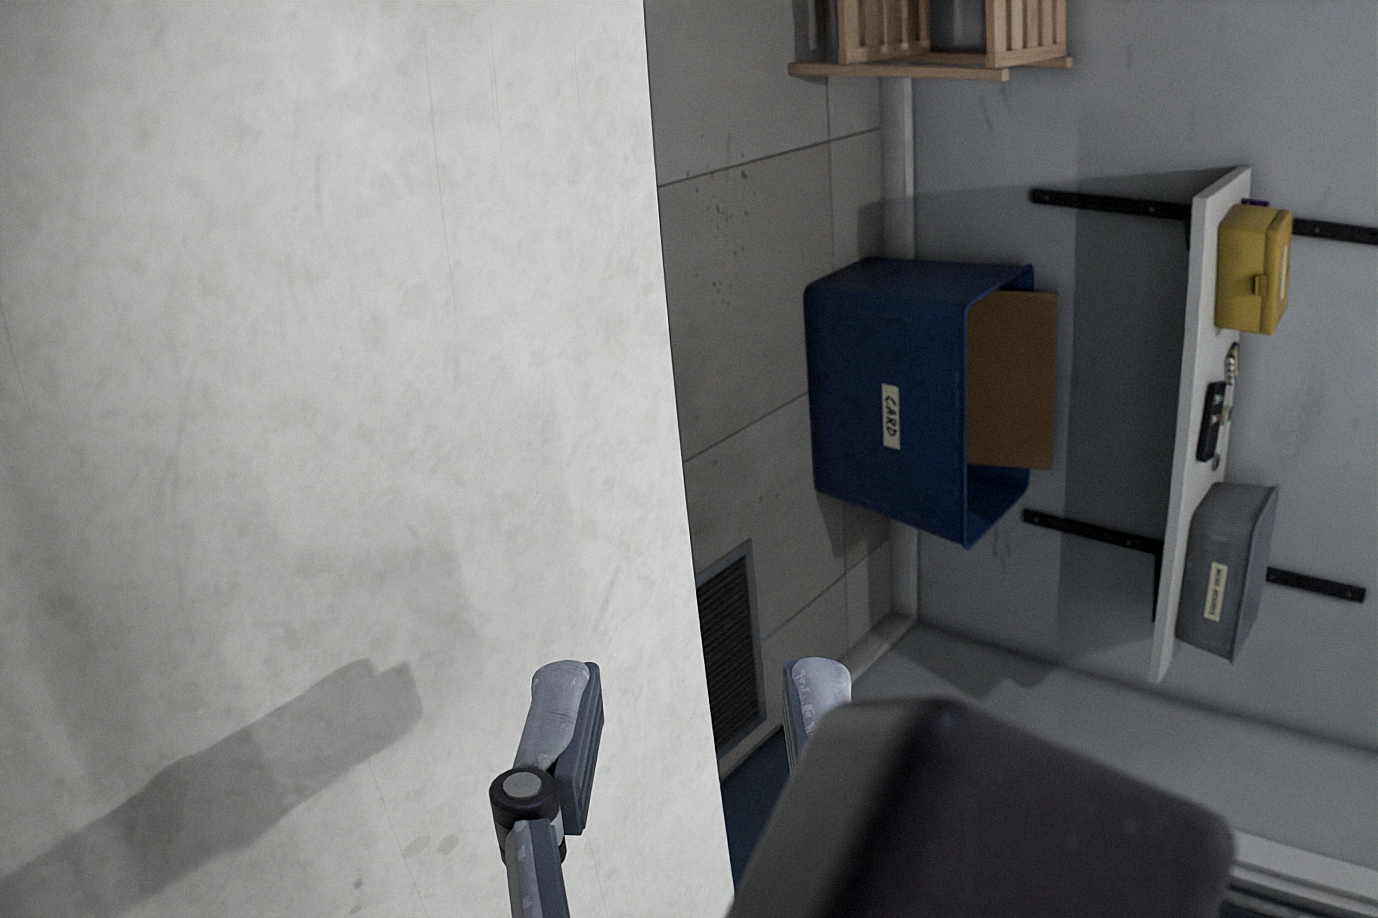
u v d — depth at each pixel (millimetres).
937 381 1777
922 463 1851
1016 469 2056
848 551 2192
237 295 174
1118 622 2070
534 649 250
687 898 321
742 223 1732
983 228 1990
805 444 1993
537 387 240
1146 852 54
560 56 229
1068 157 1849
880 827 52
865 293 1829
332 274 190
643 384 270
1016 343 1952
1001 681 2145
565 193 238
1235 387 1791
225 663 179
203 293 168
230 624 180
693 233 1635
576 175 240
